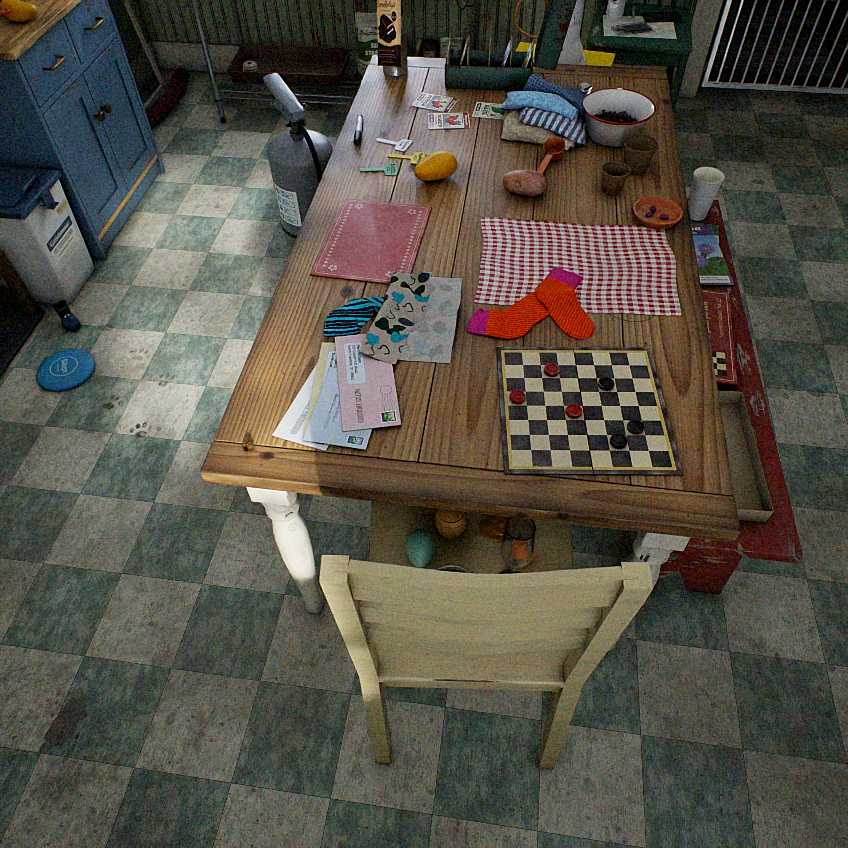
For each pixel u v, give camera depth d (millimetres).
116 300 2610
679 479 1177
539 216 1647
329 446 1231
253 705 1682
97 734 1646
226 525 1996
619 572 853
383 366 1337
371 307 1425
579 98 1942
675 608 1820
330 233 1609
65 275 2538
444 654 1292
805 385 2296
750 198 2957
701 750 1605
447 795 1554
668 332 1397
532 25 3357
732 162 3132
